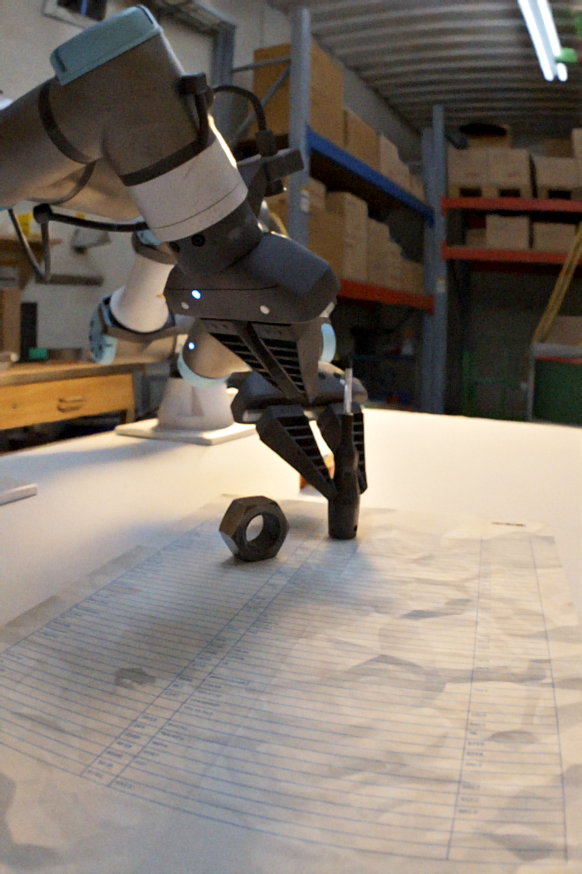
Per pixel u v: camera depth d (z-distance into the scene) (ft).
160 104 0.947
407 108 20.202
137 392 10.746
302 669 1.038
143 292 2.811
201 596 1.336
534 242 16.997
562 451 3.094
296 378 1.452
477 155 17.237
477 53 14.535
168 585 1.387
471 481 2.428
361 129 13.190
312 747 0.813
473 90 17.824
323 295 1.182
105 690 0.935
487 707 0.895
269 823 0.649
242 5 11.639
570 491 2.264
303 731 0.853
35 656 1.018
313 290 1.162
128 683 0.964
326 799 0.697
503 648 1.089
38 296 8.520
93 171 1.202
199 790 0.708
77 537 1.681
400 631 1.180
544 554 1.587
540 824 0.607
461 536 1.756
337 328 17.590
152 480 2.362
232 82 11.175
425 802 0.681
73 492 2.150
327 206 13.098
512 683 0.961
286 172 1.260
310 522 1.887
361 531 1.806
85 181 1.205
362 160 12.860
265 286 1.160
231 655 1.082
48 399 6.095
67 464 2.594
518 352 22.834
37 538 1.651
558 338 17.052
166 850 0.589
